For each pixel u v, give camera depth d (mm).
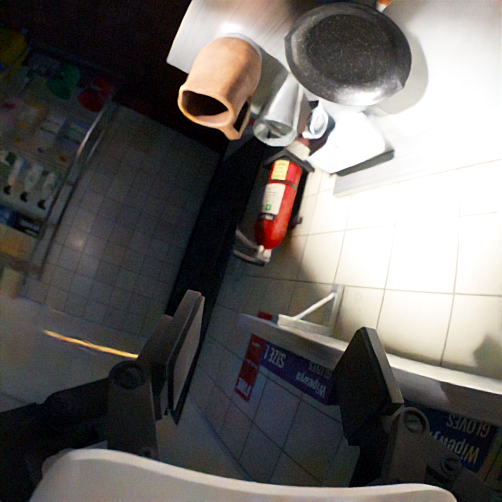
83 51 1429
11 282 1245
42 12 1006
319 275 704
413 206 510
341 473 395
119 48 1391
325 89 458
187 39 436
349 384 92
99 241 1760
